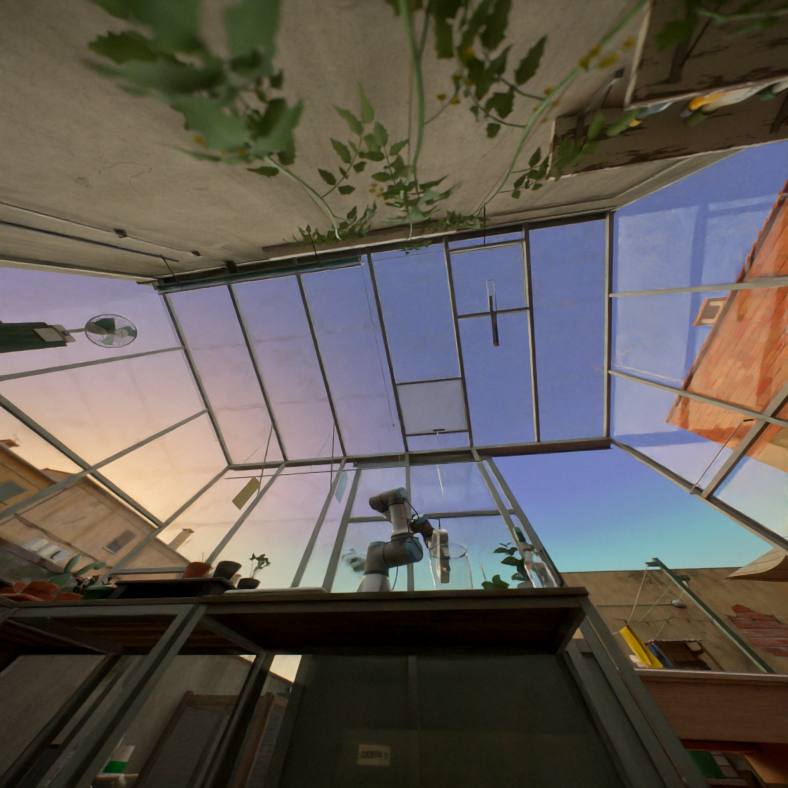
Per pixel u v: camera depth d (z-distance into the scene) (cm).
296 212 104.6
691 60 44.3
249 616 70.8
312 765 68.2
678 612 402.0
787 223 343.1
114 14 28.3
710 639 368.1
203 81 17.4
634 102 47.2
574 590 58.0
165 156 63.5
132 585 82.0
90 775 41.7
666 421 557.3
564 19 42.9
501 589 60.0
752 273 385.5
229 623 70.7
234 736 68.7
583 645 84.0
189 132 56.9
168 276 181.3
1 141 53.1
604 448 190.3
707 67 44.7
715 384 458.1
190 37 14.1
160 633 82.6
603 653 81.5
